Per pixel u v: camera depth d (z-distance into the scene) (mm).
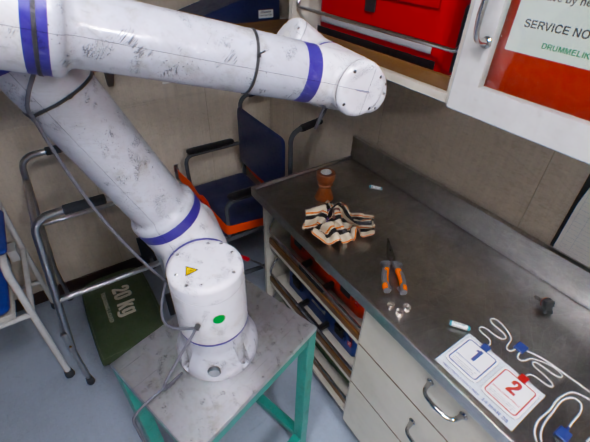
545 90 654
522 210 1093
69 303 1984
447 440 949
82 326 1874
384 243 1199
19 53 443
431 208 1347
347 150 1679
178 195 824
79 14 457
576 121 589
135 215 790
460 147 1197
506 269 1119
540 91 661
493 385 829
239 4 1511
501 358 886
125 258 2132
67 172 660
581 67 600
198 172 2100
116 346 1683
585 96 609
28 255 1715
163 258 880
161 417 811
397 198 1399
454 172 1246
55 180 1709
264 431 1506
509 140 1059
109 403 1579
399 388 1059
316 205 1353
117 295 1884
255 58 569
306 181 1478
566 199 984
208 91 1887
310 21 1176
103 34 473
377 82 668
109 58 493
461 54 709
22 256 1641
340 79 643
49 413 1542
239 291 785
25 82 574
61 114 617
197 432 789
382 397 1154
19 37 430
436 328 948
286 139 2099
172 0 1591
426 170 1341
